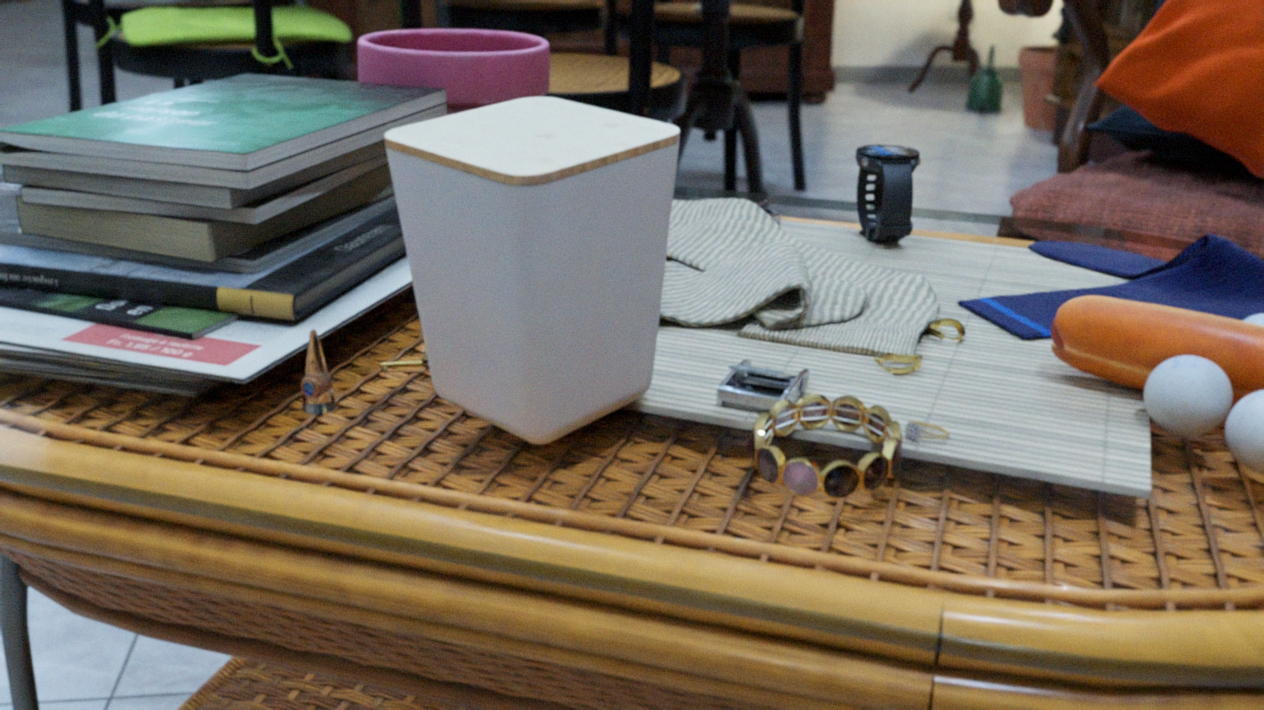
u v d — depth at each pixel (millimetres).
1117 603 475
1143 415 601
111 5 2840
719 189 3243
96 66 5006
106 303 671
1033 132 4099
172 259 692
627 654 495
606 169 516
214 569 545
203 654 1273
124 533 557
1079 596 476
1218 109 1256
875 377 640
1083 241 1289
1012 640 454
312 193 718
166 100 783
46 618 1327
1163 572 496
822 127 4100
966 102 4485
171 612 641
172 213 673
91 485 557
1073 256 845
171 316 654
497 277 521
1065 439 573
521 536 506
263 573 538
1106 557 507
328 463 581
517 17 2953
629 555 494
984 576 496
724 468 583
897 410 600
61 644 1284
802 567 500
